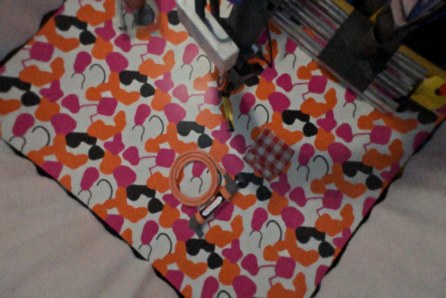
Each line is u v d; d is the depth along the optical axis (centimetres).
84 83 52.4
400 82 49.4
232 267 49.4
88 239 44.5
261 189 50.6
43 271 34.7
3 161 46.4
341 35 48.5
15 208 39.9
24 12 50.2
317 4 51.7
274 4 18.5
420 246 38.5
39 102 52.1
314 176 50.9
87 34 53.3
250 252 49.6
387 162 51.1
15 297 30.7
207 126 51.7
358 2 144.7
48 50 52.9
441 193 41.1
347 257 48.2
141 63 52.8
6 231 35.9
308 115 51.9
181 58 52.9
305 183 50.8
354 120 51.8
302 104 52.1
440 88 45.3
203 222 50.1
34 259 34.8
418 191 44.4
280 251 49.7
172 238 49.8
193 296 49.0
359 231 49.4
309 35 50.2
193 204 48.0
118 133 51.6
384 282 39.2
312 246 49.7
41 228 39.3
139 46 53.1
